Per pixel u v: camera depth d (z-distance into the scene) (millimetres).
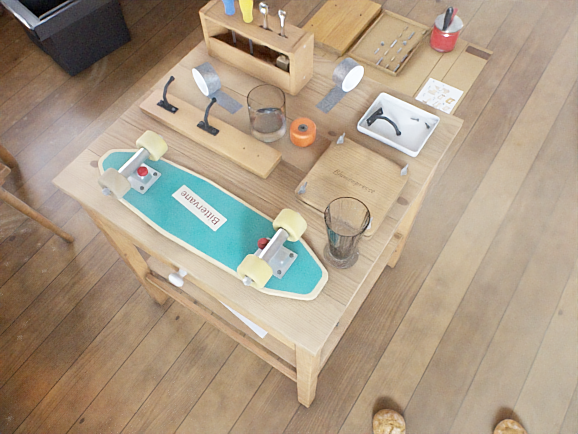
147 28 2431
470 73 2223
